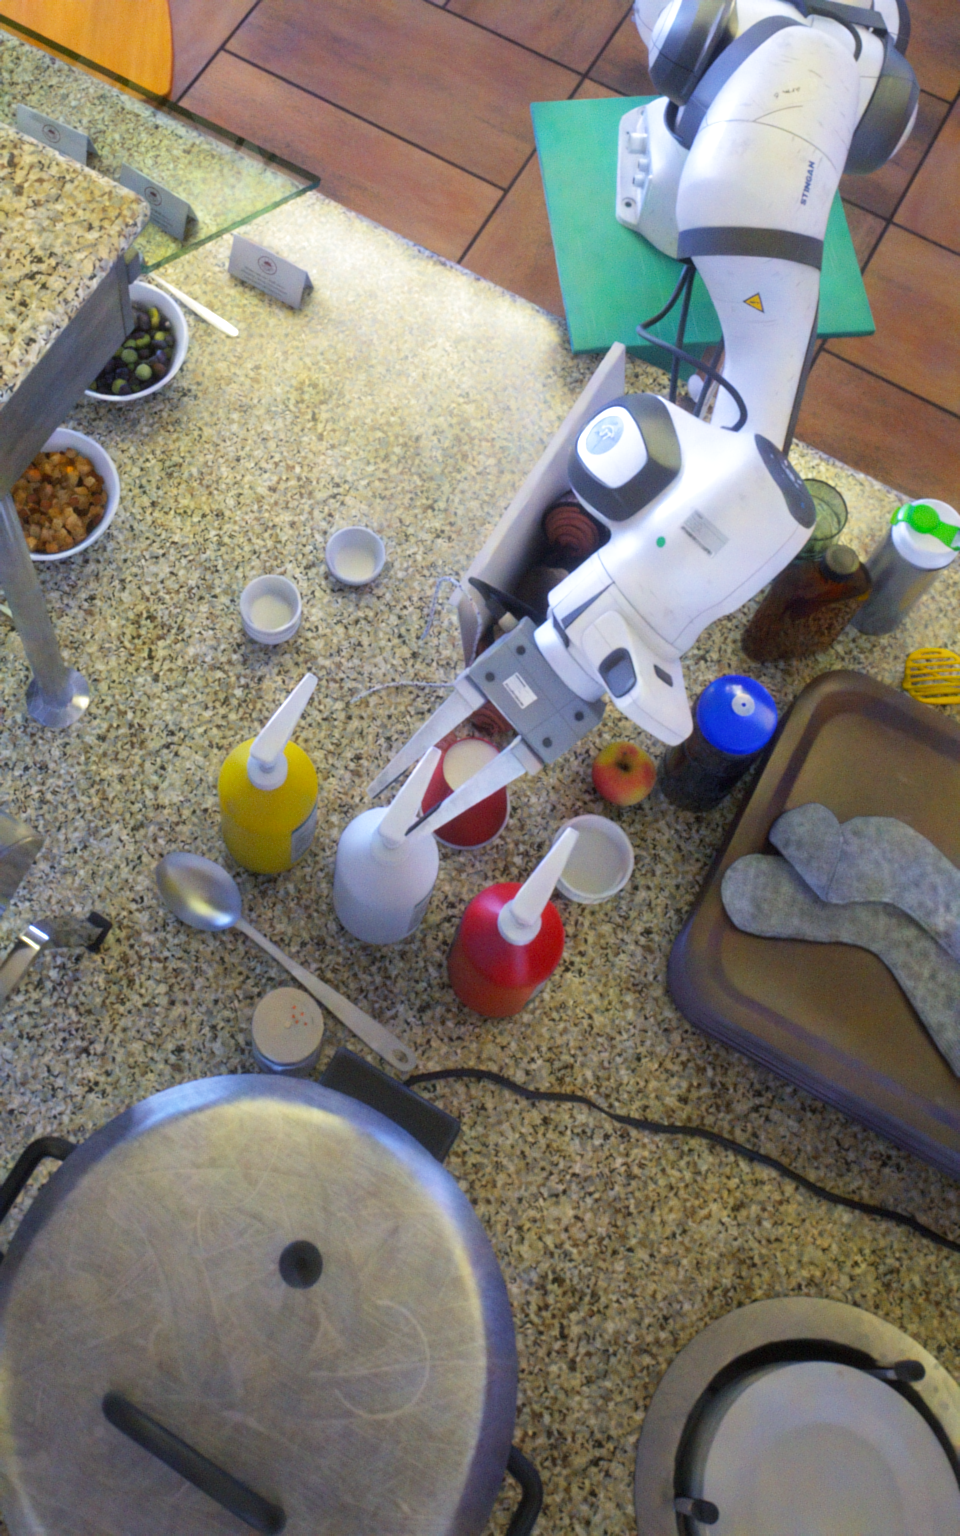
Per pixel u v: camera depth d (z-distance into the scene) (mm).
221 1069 1617
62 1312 1253
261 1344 1238
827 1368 1477
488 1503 1223
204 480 1900
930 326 3059
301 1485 1200
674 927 1684
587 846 1710
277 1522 1163
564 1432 1485
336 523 1879
